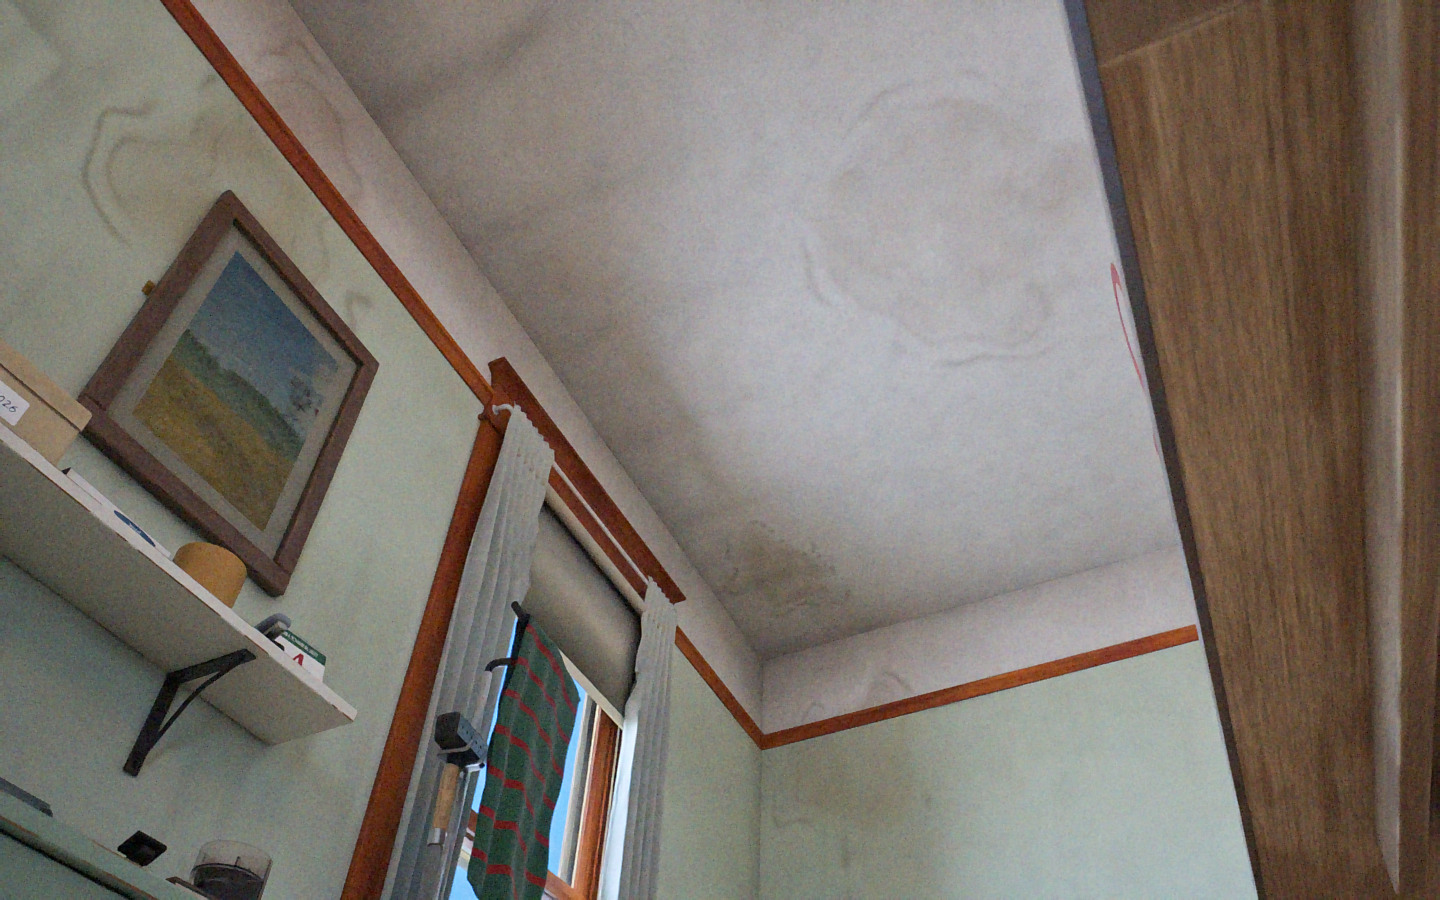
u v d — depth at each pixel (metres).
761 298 2.861
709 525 3.490
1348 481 0.533
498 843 1.702
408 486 2.241
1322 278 0.448
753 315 2.900
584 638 2.719
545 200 2.651
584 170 2.594
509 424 2.603
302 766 1.757
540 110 2.486
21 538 1.350
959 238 2.734
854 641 3.890
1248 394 0.492
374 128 2.492
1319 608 0.605
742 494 3.389
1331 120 0.398
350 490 2.062
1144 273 0.445
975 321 2.918
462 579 2.241
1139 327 0.463
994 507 3.438
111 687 1.470
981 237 2.732
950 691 3.551
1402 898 0.882
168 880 1.062
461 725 1.818
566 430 3.005
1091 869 2.990
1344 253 0.439
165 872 1.469
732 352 2.989
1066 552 3.595
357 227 2.295
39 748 1.351
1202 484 0.534
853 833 3.382
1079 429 3.201
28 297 1.513
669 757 3.052
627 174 2.602
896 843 3.296
